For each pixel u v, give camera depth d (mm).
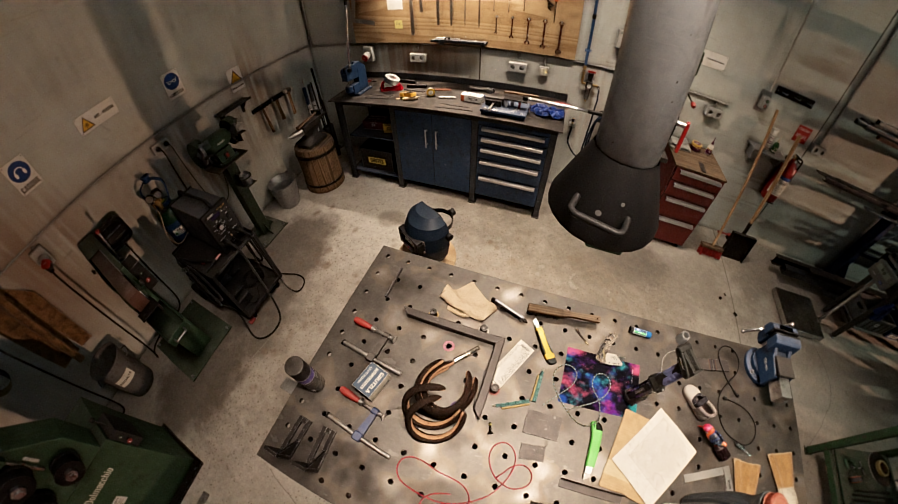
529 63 2223
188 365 1808
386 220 2729
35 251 995
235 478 1343
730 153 1923
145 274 1277
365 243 2558
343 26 2512
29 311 998
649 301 2033
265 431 1558
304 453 823
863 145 1182
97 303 1455
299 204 2951
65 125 1051
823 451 949
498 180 2525
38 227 1021
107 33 1089
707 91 1715
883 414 980
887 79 848
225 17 1815
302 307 2162
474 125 2245
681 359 641
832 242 1781
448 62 2476
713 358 919
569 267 2296
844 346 1426
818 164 1505
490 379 954
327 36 2642
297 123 3034
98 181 1345
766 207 2018
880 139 864
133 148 1527
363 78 2531
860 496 664
